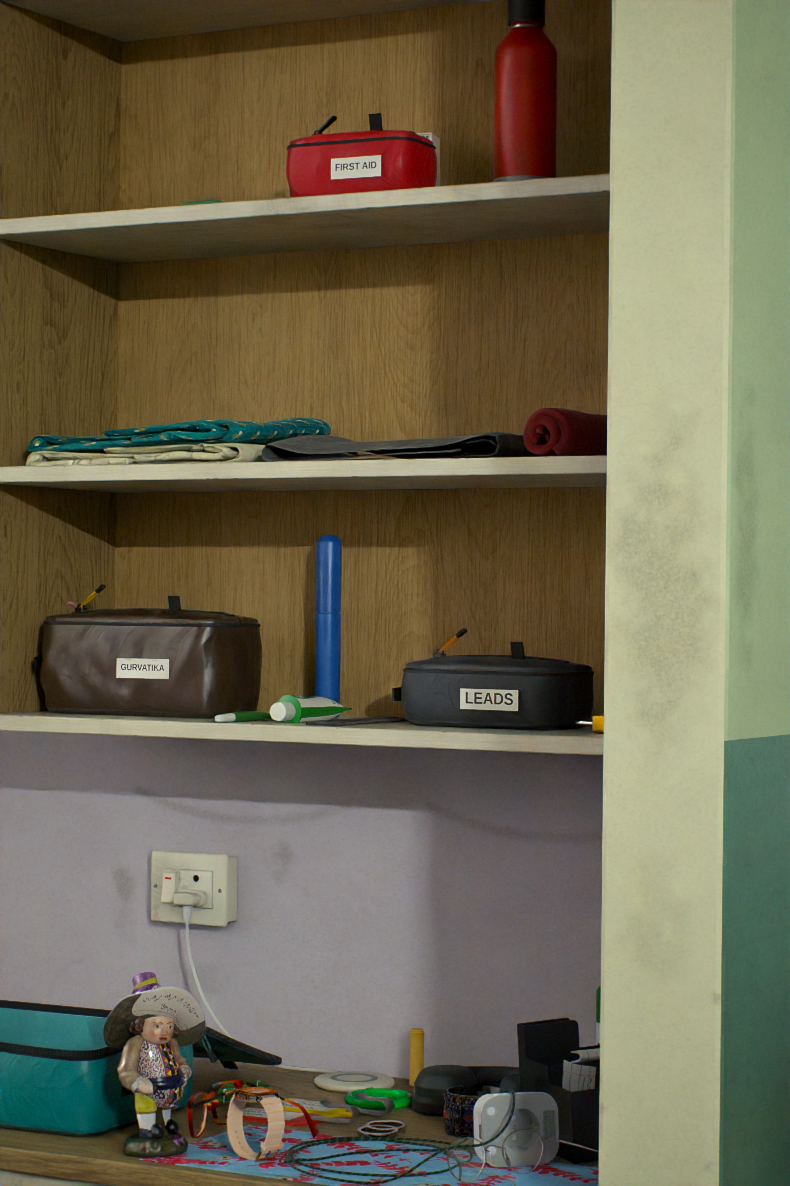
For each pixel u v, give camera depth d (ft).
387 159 9.194
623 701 7.326
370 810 10.082
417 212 9.171
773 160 7.458
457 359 9.887
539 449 8.805
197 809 10.461
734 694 7.237
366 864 10.089
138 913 10.593
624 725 7.324
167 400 10.514
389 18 10.039
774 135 7.463
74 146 10.361
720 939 7.187
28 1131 8.854
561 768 9.696
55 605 10.280
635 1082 7.299
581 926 9.652
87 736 10.720
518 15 9.419
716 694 7.193
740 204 7.243
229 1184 8.187
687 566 7.237
